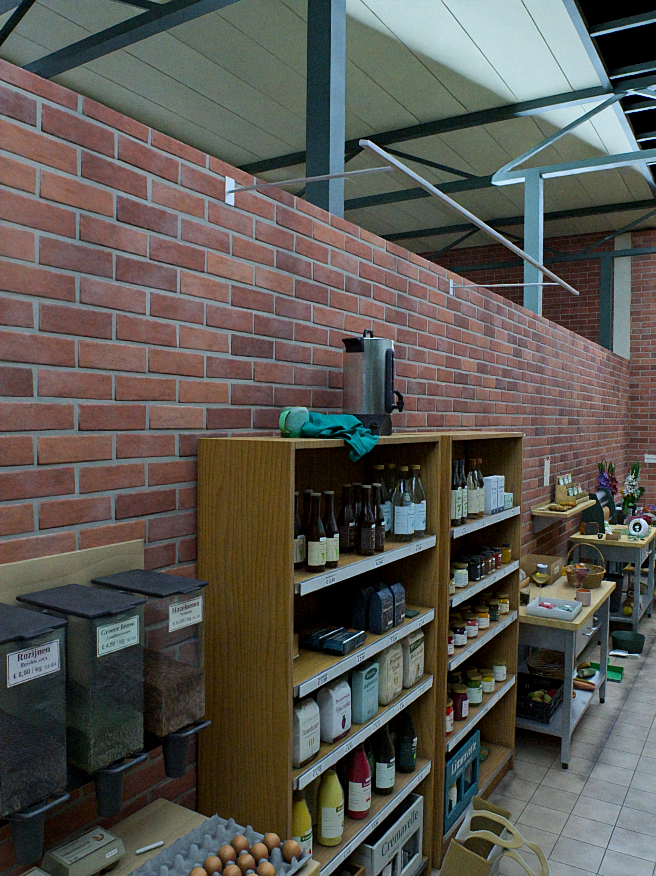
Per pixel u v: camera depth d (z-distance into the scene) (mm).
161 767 1905
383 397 2470
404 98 5173
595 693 4212
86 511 1673
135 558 1791
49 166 1556
